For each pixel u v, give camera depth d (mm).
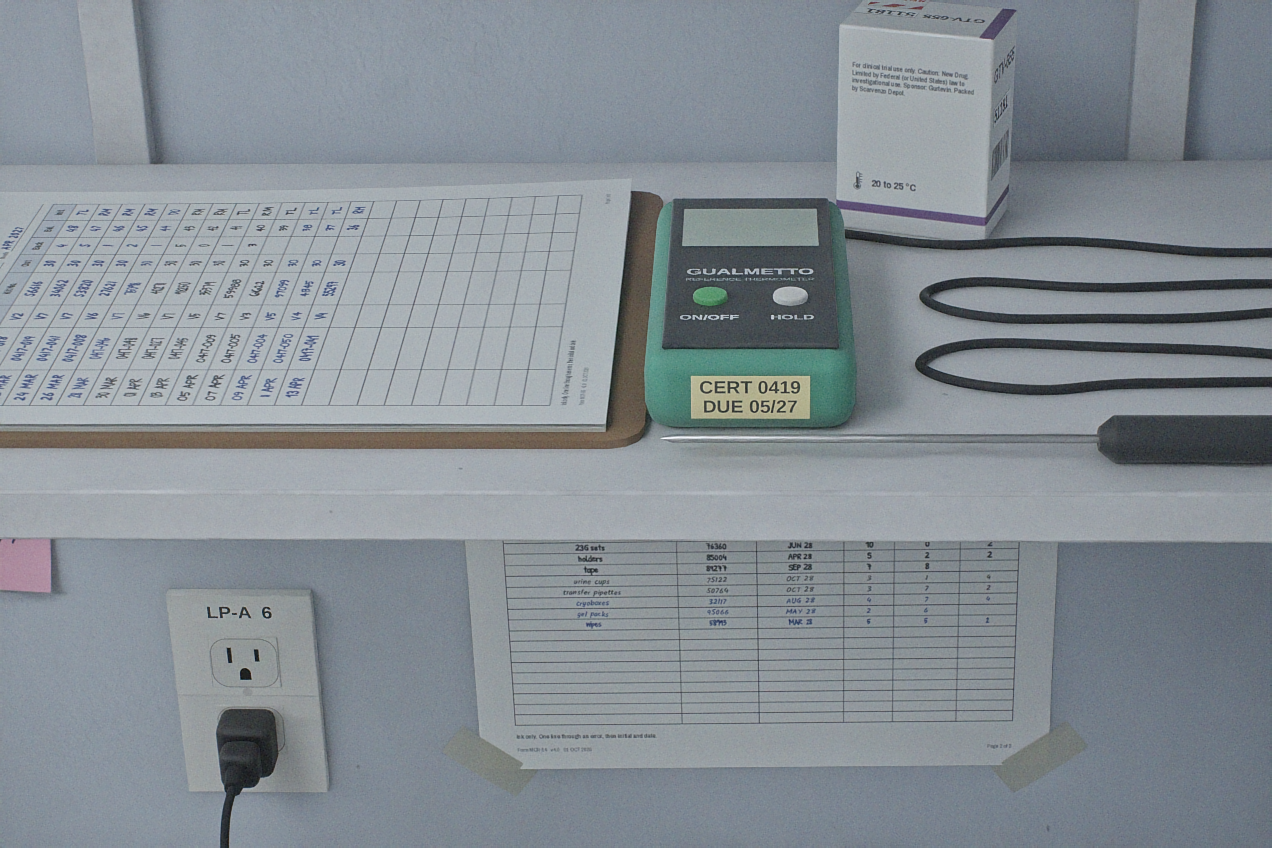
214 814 1277
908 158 1001
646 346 876
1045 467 836
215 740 1249
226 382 891
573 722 1242
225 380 893
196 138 1113
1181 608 1201
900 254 999
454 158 1113
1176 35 1062
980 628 1209
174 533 840
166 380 894
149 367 903
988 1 1071
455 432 860
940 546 1190
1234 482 824
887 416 872
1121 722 1231
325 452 855
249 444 858
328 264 984
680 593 1207
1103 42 1078
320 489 832
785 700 1232
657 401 857
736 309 878
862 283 974
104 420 866
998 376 898
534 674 1230
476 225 1015
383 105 1103
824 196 1055
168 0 1086
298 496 832
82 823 1283
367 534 837
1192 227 1018
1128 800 1252
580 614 1214
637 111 1100
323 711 1247
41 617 1229
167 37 1093
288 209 1036
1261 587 1194
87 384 892
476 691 1236
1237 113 1089
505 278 968
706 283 899
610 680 1230
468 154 1112
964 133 988
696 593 1206
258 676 1230
